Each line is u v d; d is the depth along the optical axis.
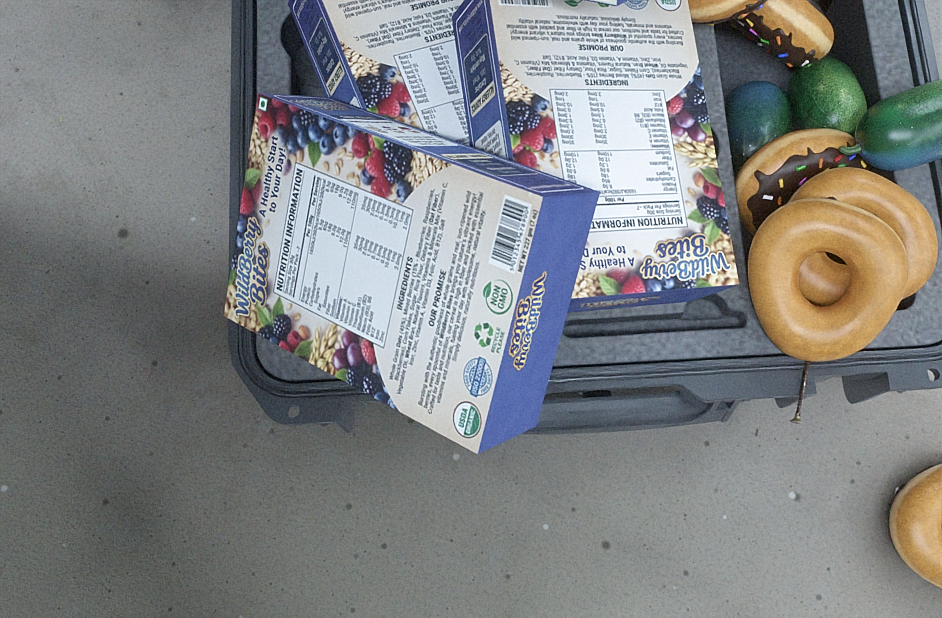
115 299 0.788
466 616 0.722
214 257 0.796
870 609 0.722
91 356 0.775
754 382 0.631
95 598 0.727
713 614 0.722
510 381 0.501
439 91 0.608
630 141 0.582
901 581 0.727
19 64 0.843
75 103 0.833
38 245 0.800
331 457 0.753
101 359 0.775
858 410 0.761
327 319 0.549
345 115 0.552
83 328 0.781
